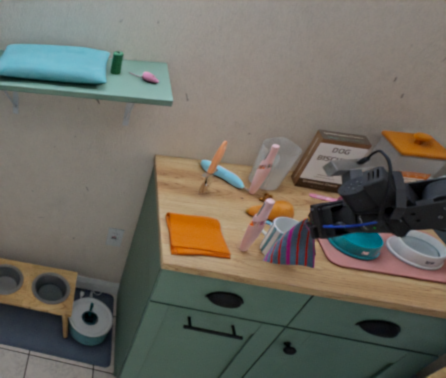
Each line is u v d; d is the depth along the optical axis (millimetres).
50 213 1798
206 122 1340
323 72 1155
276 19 1099
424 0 995
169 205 1239
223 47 1177
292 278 1014
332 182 1258
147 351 1382
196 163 1413
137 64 1235
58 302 1772
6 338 1858
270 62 1173
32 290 1824
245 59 1184
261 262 1056
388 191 659
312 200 1249
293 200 1251
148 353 1403
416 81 1113
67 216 1784
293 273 1026
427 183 675
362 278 1011
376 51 1090
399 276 1015
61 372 1732
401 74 1111
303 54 1138
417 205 646
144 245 1435
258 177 1222
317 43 1112
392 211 694
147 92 1080
